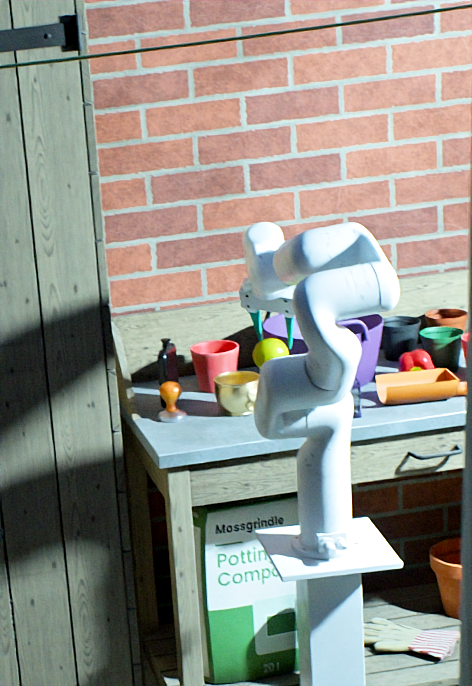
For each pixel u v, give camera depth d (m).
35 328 2.737
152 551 3.557
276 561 2.751
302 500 2.748
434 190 3.453
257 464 3.051
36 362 2.756
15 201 2.665
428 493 3.675
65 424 2.798
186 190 3.378
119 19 3.250
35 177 2.657
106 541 2.877
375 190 3.435
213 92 3.322
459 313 3.459
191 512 3.059
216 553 3.242
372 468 3.081
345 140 3.392
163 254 3.414
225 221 3.410
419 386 3.080
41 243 2.693
